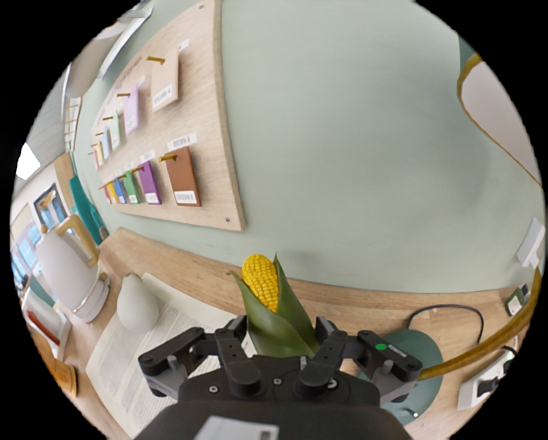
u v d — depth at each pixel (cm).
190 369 5.9
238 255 26.8
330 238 18.7
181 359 5.6
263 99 11.1
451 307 13.9
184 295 23.2
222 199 17.9
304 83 9.3
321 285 24.0
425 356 9.0
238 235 23.5
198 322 19.3
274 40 6.5
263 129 13.1
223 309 21.4
